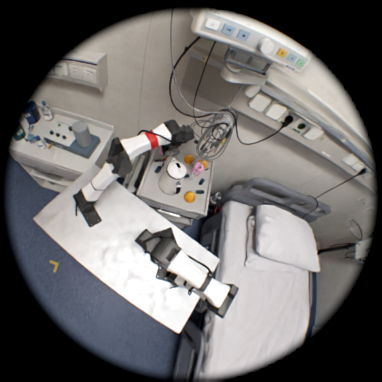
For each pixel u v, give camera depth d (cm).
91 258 73.1
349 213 159.8
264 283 117.7
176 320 73.9
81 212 77.6
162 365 134.4
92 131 114.7
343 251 193.0
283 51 37.1
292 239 109.8
